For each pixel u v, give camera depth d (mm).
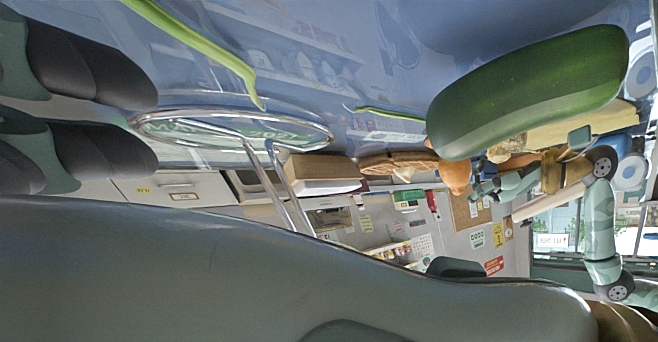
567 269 3901
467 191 2938
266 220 1478
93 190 848
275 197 236
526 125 161
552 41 130
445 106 156
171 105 157
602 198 331
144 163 55
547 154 319
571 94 136
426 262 2617
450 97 154
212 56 113
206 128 183
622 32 120
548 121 158
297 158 316
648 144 739
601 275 395
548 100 142
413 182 1803
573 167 314
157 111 157
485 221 3369
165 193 972
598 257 380
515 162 641
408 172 466
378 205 2051
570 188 768
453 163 414
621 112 320
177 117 162
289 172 341
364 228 1986
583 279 3806
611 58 122
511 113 151
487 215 3381
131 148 52
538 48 133
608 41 120
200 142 231
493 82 144
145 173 56
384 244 2165
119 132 51
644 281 420
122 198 897
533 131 366
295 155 315
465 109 153
